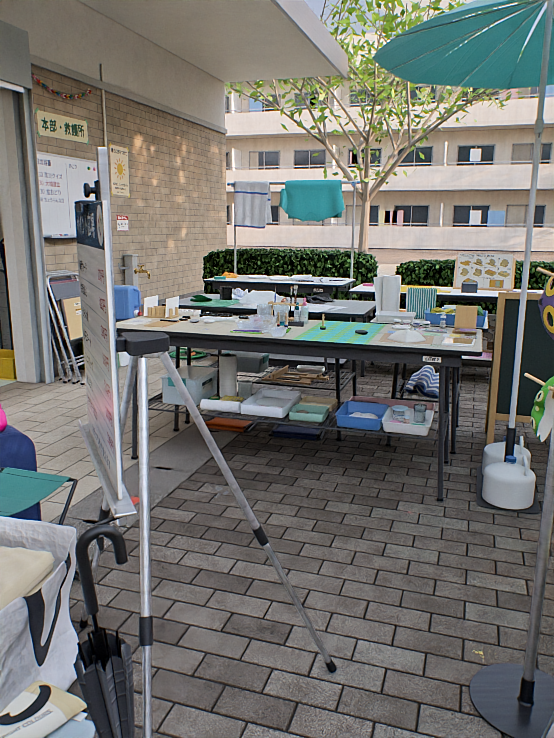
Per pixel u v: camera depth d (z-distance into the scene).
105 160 1.186
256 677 1.681
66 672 1.627
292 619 1.929
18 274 4.578
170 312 3.323
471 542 2.407
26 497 1.915
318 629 1.883
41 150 4.591
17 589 1.449
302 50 6.199
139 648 1.792
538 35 2.745
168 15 5.189
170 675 1.686
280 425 3.711
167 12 5.115
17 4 4.254
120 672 1.047
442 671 1.709
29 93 4.289
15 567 1.518
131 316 5.408
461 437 3.601
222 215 7.884
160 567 2.214
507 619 1.937
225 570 2.199
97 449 1.374
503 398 3.279
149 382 4.790
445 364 2.602
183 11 5.088
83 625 1.871
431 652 1.785
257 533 1.503
